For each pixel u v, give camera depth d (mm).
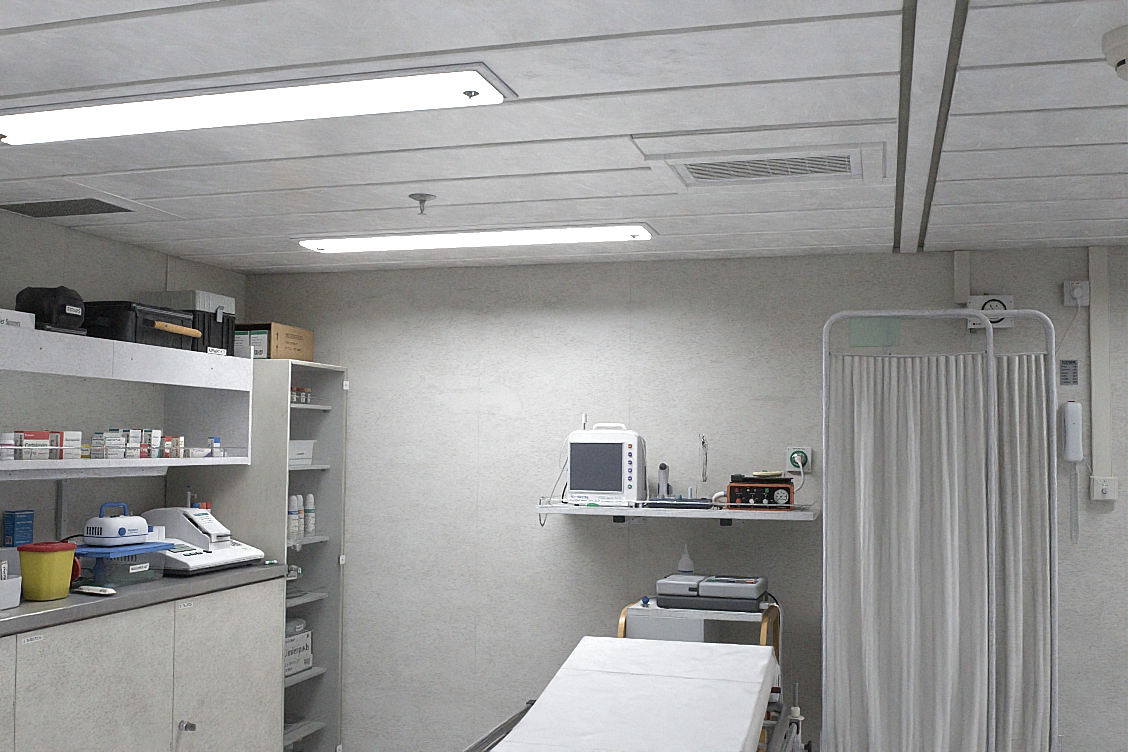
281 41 1962
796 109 2335
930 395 3471
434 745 4430
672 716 2879
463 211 3419
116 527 3401
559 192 3145
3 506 3443
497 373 4454
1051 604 3381
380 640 4521
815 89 2201
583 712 2928
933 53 1978
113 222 3628
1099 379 3826
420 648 4471
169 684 3400
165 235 3858
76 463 3229
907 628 3421
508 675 4364
